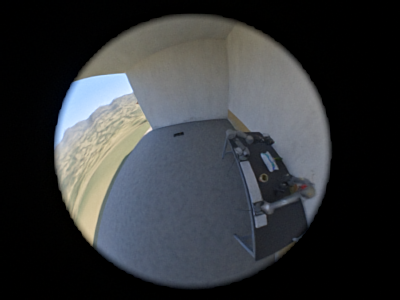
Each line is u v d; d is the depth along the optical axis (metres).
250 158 0.785
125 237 0.604
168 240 0.704
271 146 0.810
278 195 0.395
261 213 0.347
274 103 0.611
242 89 1.318
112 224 0.741
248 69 0.781
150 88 2.106
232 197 1.087
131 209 1.111
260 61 0.420
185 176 1.574
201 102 2.627
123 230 0.714
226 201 1.067
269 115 0.795
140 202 1.242
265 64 0.382
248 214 0.797
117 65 0.721
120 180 1.735
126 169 2.036
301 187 0.112
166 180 1.574
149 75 1.691
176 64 1.496
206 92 2.294
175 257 0.468
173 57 1.284
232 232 0.674
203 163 1.721
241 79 1.172
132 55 0.704
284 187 0.312
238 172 1.382
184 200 1.221
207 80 1.934
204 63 1.458
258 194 0.476
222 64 1.401
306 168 0.250
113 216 0.906
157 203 1.221
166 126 3.595
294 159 0.432
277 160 0.641
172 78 1.896
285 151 0.584
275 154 0.705
